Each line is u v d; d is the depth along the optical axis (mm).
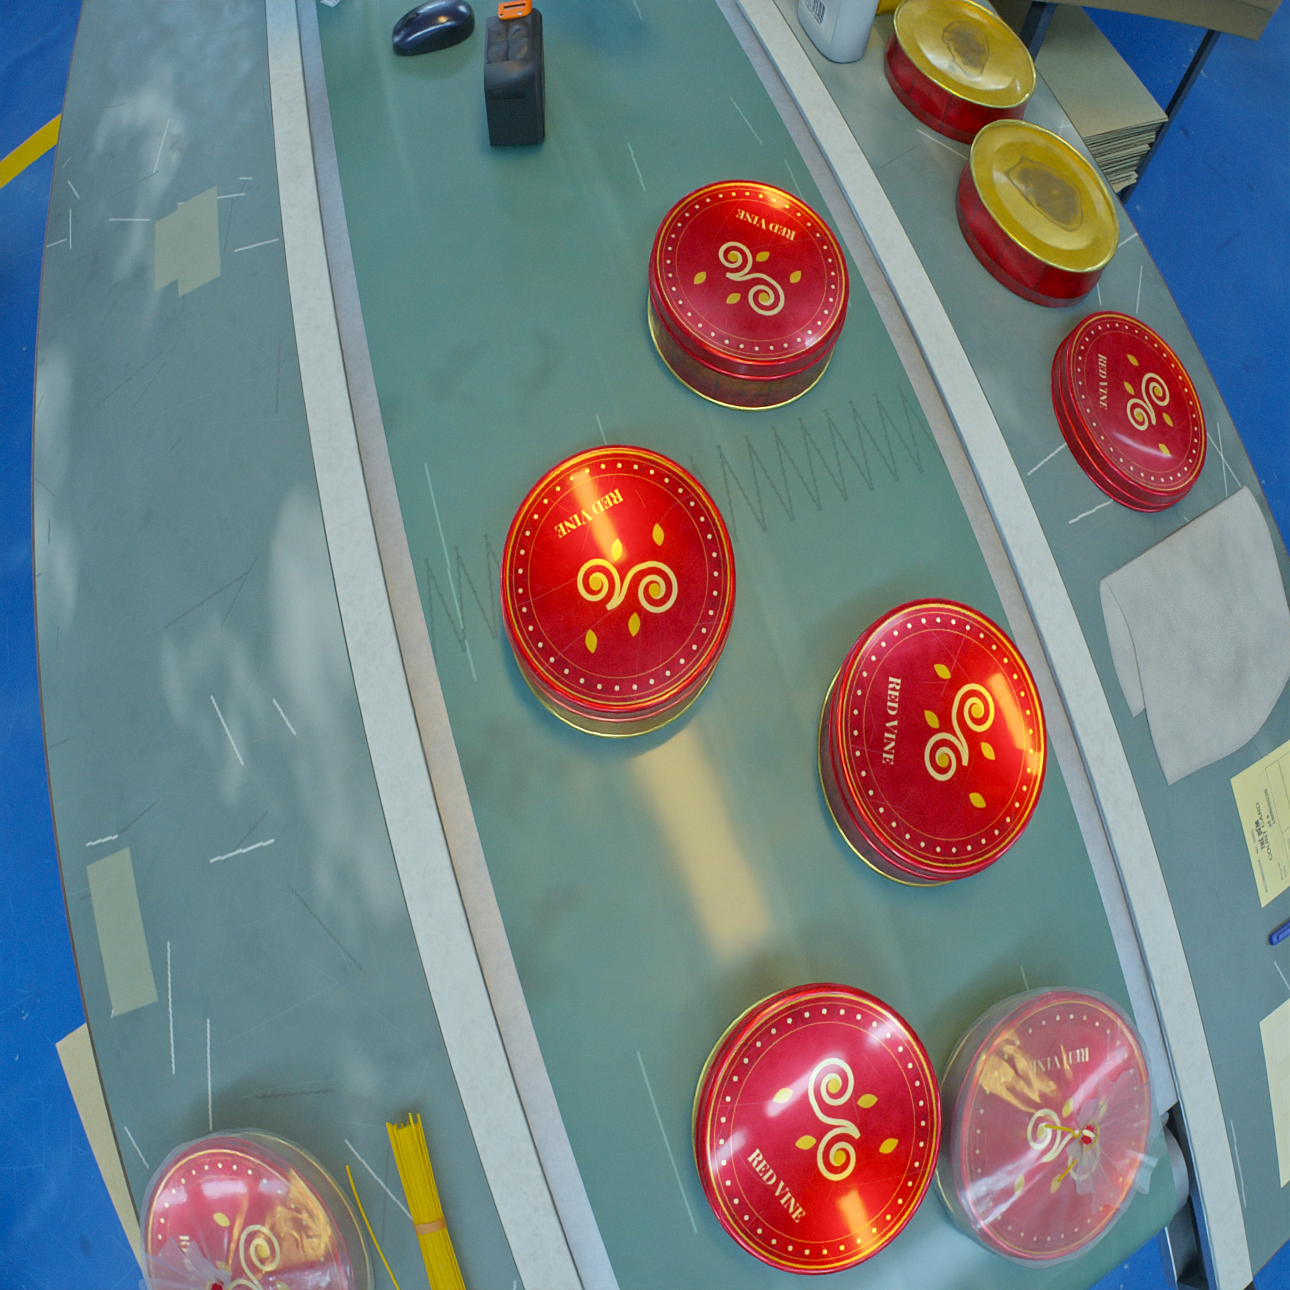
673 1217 582
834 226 795
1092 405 728
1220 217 1875
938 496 731
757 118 826
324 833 625
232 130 788
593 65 832
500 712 662
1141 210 1835
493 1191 573
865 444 738
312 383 714
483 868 637
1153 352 753
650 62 838
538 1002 614
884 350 763
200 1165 504
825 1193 539
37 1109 1184
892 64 829
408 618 678
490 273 756
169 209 758
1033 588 712
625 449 655
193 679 645
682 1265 573
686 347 696
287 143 783
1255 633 719
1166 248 1811
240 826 621
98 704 633
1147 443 724
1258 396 1729
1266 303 1816
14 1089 1186
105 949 586
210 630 655
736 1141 545
